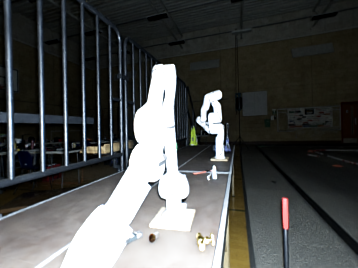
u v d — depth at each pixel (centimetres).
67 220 80.5
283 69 1357.4
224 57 1485.5
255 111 1409.4
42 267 53.1
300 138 1325.9
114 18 1356.4
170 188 75.3
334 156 780.2
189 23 1445.9
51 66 1467.3
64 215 85.4
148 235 67.1
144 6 1227.5
